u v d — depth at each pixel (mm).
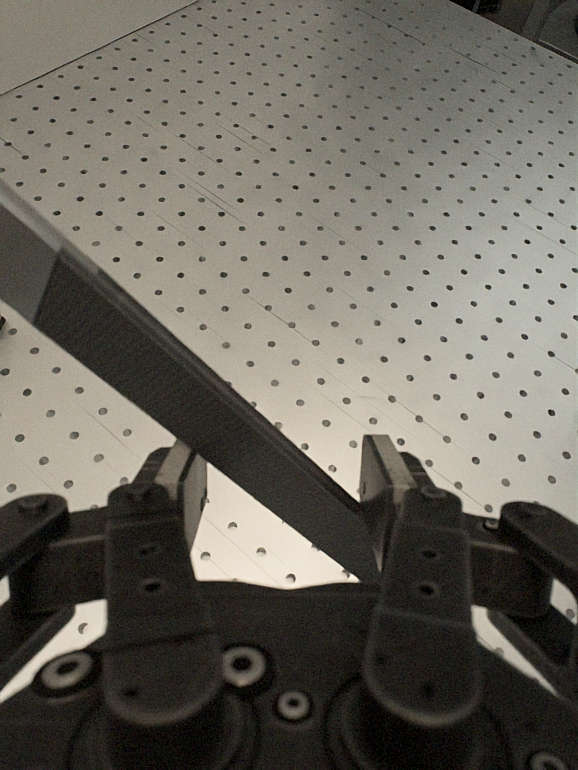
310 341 433
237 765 55
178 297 442
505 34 687
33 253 98
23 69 543
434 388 422
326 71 613
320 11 673
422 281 475
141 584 73
